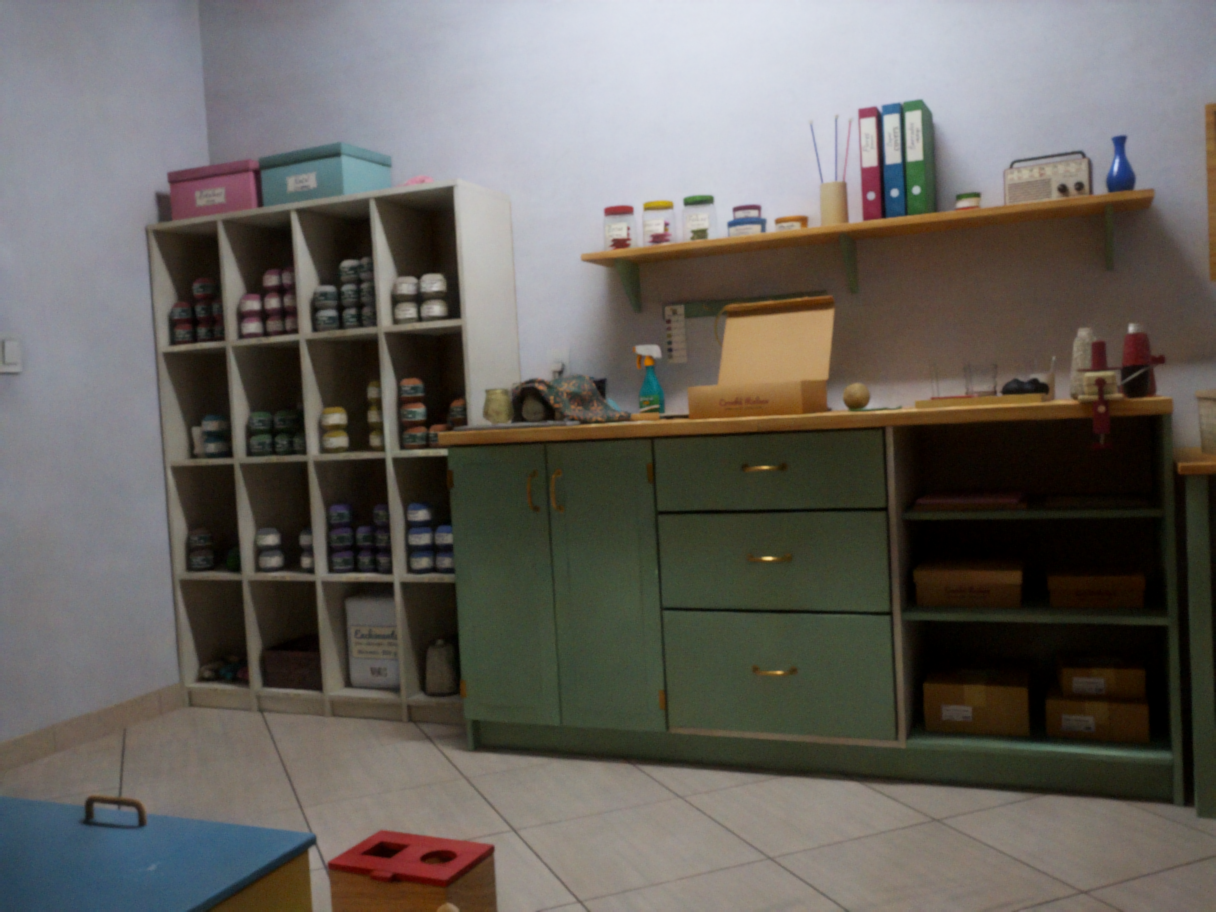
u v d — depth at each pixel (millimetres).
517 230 3618
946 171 3097
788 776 2822
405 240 3587
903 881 2180
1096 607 2622
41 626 3368
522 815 2650
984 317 3083
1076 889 2108
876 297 3192
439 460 3733
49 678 3388
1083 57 2946
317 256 3647
